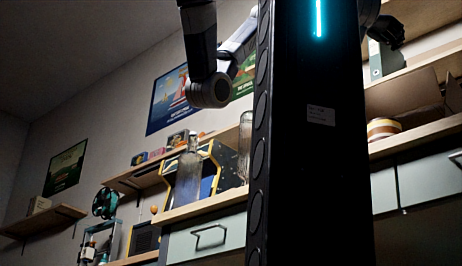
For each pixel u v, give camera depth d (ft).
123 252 9.729
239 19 10.280
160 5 11.151
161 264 5.610
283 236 2.432
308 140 2.704
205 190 7.284
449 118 3.895
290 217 2.484
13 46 12.577
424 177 3.955
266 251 2.381
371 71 6.459
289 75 2.881
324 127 2.766
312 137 2.718
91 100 13.329
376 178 4.242
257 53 3.300
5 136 14.883
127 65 12.753
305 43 3.010
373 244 2.524
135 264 6.499
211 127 9.467
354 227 2.541
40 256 11.840
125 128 11.559
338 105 2.858
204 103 4.373
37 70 13.342
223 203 5.242
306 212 2.508
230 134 8.197
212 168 7.338
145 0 11.050
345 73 2.988
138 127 11.198
